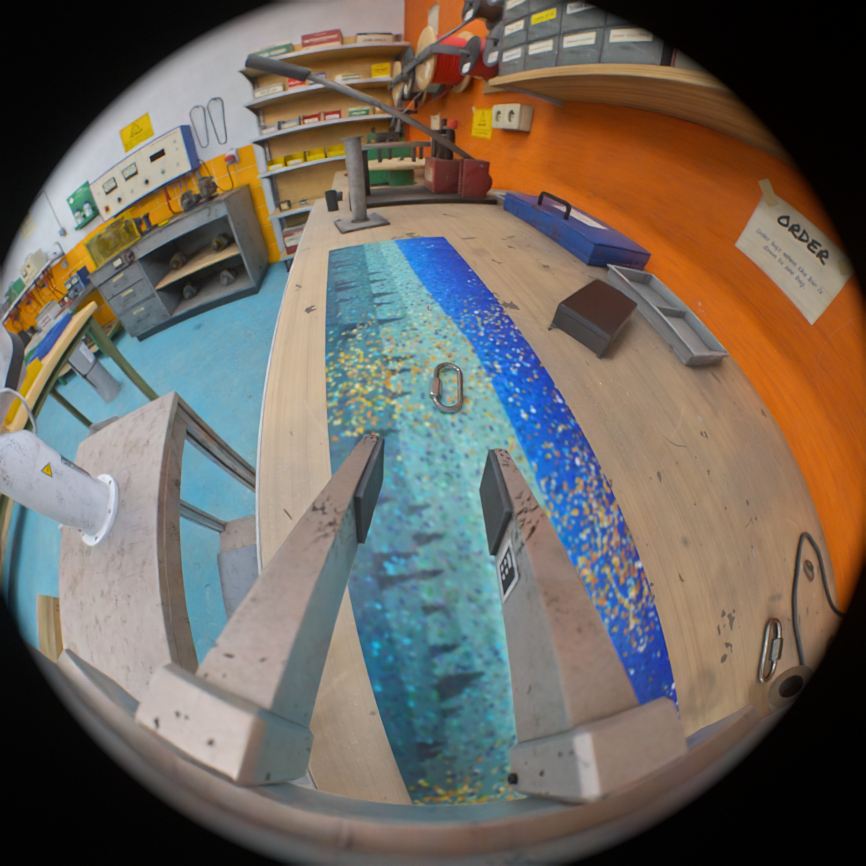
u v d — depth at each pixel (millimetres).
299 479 152
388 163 611
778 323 160
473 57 315
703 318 289
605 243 293
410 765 71
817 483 123
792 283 117
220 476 1056
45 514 126
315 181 1653
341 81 820
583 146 349
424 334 216
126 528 234
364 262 290
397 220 387
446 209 432
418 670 101
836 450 93
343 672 99
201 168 1137
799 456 155
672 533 133
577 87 194
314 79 193
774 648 60
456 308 237
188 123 747
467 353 206
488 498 86
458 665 102
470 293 252
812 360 120
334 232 363
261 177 1296
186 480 1032
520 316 237
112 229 899
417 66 494
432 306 238
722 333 262
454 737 80
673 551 126
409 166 591
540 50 153
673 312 260
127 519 241
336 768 67
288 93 786
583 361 210
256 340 1537
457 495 148
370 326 222
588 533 136
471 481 153
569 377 199
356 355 203
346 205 467
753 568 107
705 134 116
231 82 628
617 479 154
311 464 158
